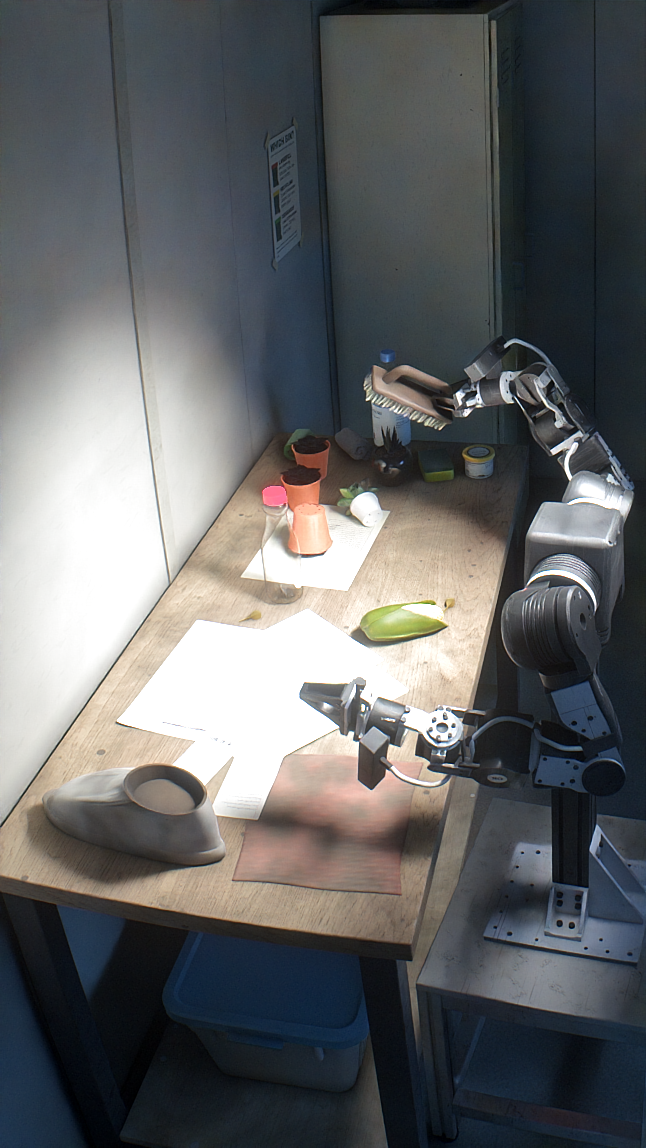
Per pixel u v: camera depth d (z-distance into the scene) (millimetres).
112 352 1787
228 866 1285
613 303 3777
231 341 2341
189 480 2089
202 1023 1419
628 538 3660
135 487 1850
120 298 1823
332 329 3107
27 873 1234
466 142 2984
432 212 3026
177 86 2069
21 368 1499
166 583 1954
